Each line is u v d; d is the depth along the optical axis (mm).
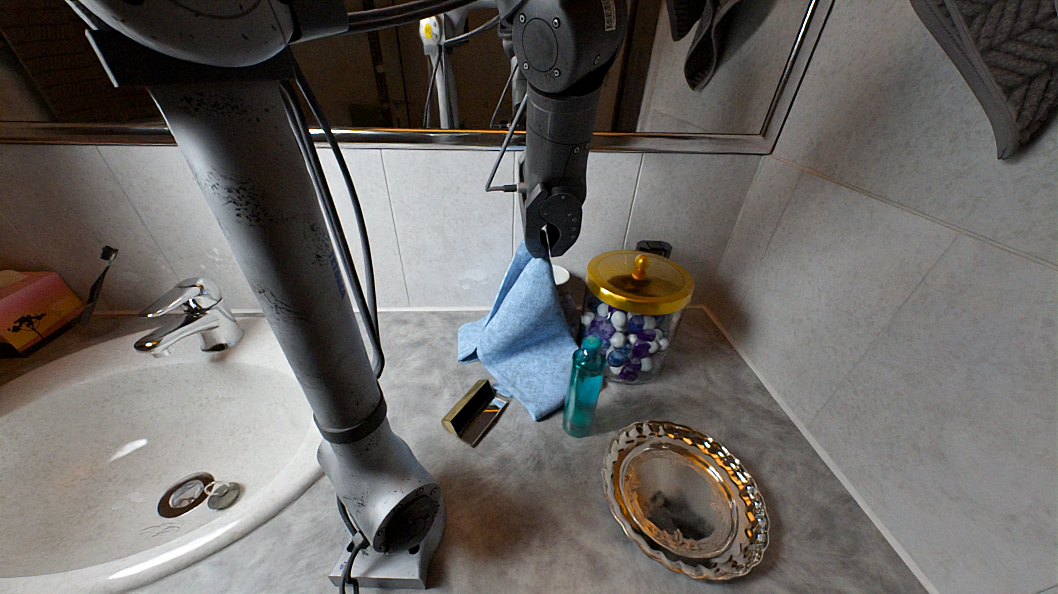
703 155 566
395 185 568
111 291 652
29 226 576
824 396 470
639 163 568
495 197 588
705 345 643
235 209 158
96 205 563
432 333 652
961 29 291
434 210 595
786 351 531
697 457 459
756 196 590
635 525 390
